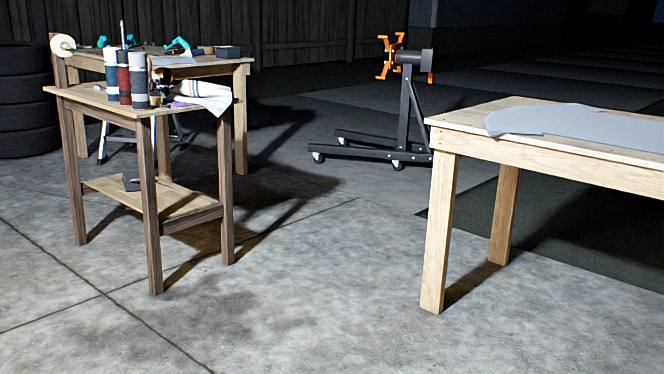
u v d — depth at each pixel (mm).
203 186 3645
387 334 2110
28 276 2446
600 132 1862
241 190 3594
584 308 2334
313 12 10064
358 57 11319
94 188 2624
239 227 3027
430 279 2232
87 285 2388
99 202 3316
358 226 3091
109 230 2937
